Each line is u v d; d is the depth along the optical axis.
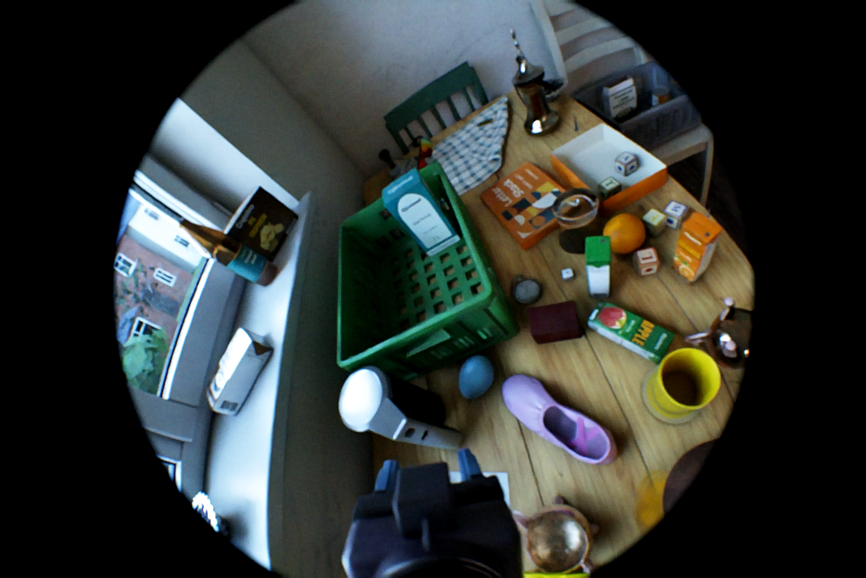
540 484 0.392
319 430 0.505
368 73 0.960
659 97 0.848
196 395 0.457
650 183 0.493
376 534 0.137
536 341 0.484
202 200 0.627
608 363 0.424
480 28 0.891
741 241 0.946
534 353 0.492
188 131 0.535
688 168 1.011
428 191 0.582
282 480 0.362
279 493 0.348
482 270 0.420
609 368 0.420
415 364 0.591
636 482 0.333
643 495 0.320
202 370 0.487
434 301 0.646
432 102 1.026
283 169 0.741
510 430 0.451
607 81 0.907
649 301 0.432
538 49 0.967
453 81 0.970
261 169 0.657
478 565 0.111
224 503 0.365
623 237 0.447
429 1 0.800
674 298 0.415
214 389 0.434
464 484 0.172
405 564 0.110
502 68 1.014
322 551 0.389
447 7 0.823
